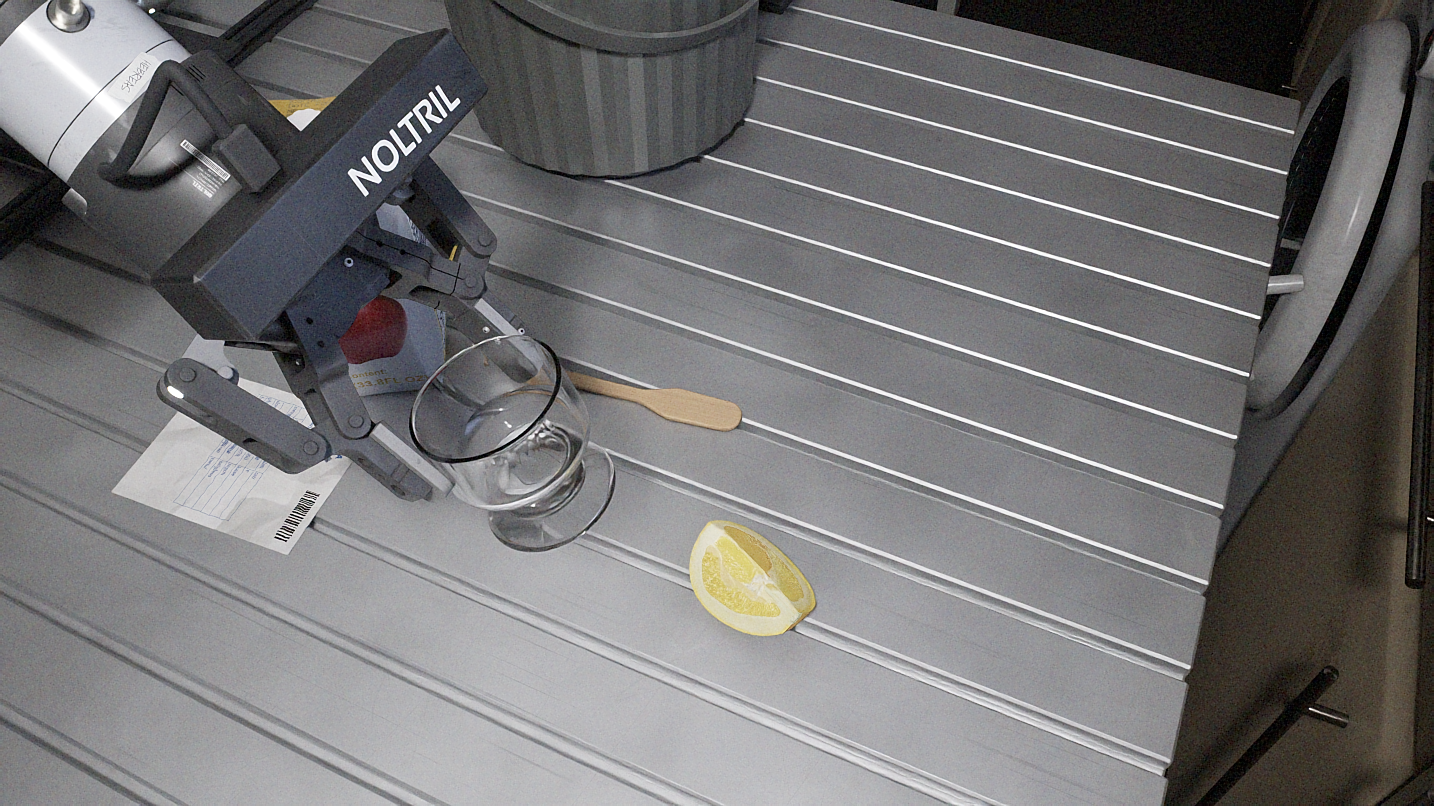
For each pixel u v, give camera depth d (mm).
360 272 414
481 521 644
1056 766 549
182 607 609
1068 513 644
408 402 701
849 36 958
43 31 348
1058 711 567
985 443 677
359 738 561
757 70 926
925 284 775
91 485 662
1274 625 933
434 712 570
